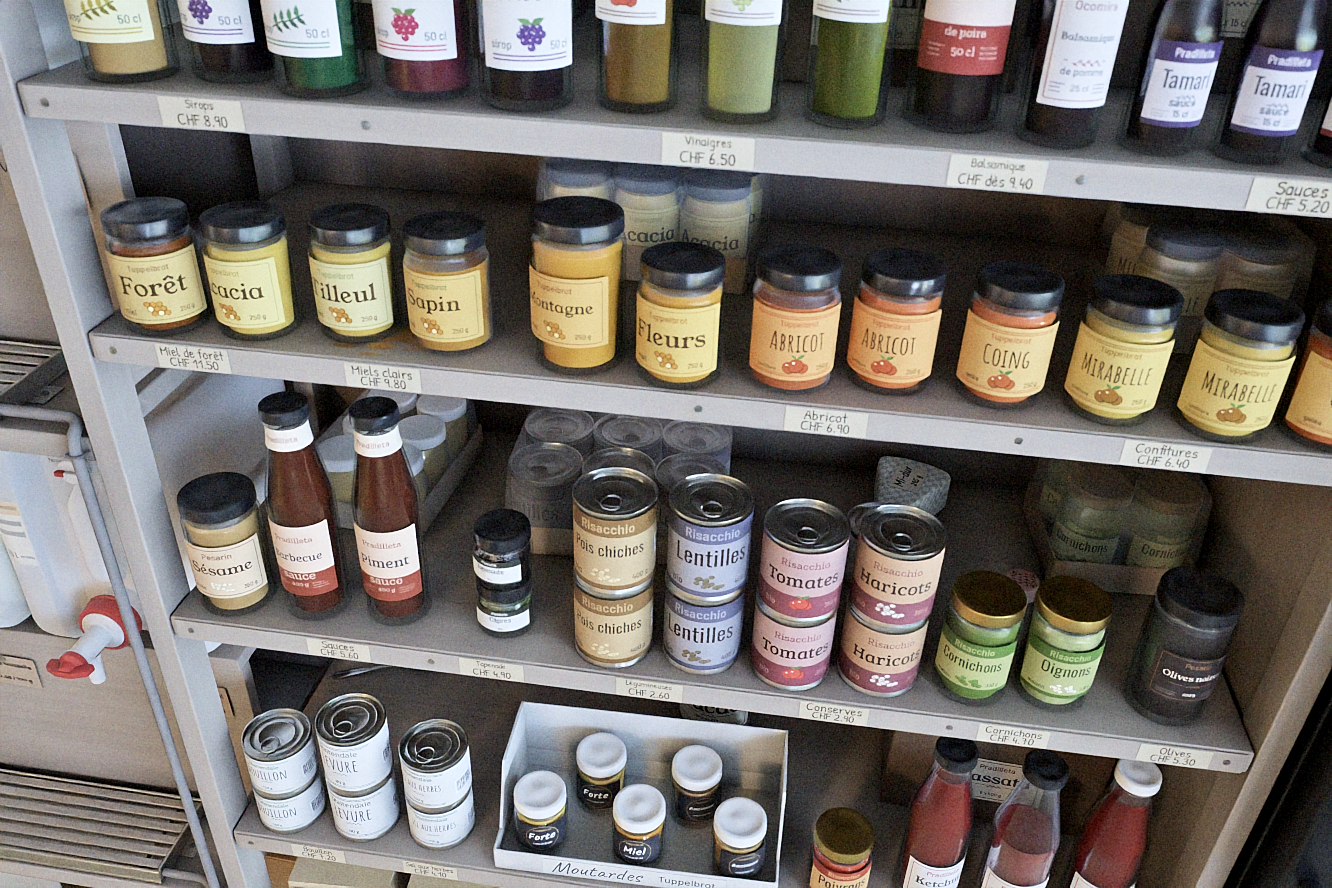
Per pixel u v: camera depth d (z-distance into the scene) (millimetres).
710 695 989
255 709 1299
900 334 798
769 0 690
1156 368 775
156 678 1286
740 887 1153
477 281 838
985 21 688
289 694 1566
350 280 841
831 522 934
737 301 966
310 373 862
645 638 1002
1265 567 970
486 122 732
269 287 850
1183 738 950
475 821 1235
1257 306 759
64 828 1338
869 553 912
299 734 1180
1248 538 1011
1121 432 796
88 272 871
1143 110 693
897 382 819
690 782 1191
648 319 802
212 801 1184
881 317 796
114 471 948
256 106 749
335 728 1140
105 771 1399
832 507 949
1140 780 1034
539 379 836
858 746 1349
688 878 1155
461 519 1187
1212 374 766
